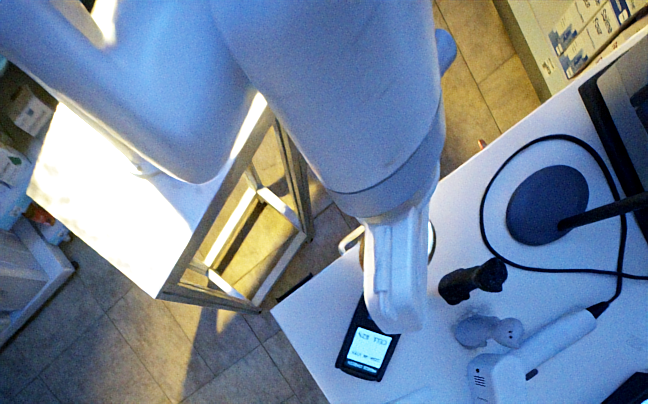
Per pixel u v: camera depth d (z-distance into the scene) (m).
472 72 1.077
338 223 1.273
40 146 1.053
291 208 1.288
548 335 0.397
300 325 0.482
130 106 0.137
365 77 0.119
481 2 1.027
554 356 0.433
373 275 0.202
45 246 1.385
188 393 1.599
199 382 1.571
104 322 1.574
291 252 1.207
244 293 1.414
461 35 1.057
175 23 0.131
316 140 0.146
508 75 1.063
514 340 0.344
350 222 1.264
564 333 0.392
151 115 0.143
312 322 0.478
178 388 1.601
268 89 0.126
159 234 0.528
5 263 1.223
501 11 1.014
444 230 0.416
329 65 0.112
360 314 0.438
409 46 0.118
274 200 1.169
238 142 0.471
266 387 1.516
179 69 0.139
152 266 0.544
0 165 1.008
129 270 0.553
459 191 0.402
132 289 1.502
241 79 0.153
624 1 0.737
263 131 0.494
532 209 0.382
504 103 1.085
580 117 0.363
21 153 1.052
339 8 0.098
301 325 0.482
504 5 0.996
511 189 0.392
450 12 1.047
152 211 0.520
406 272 0.204
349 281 0.453
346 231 1.276
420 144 0.159
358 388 0.492
